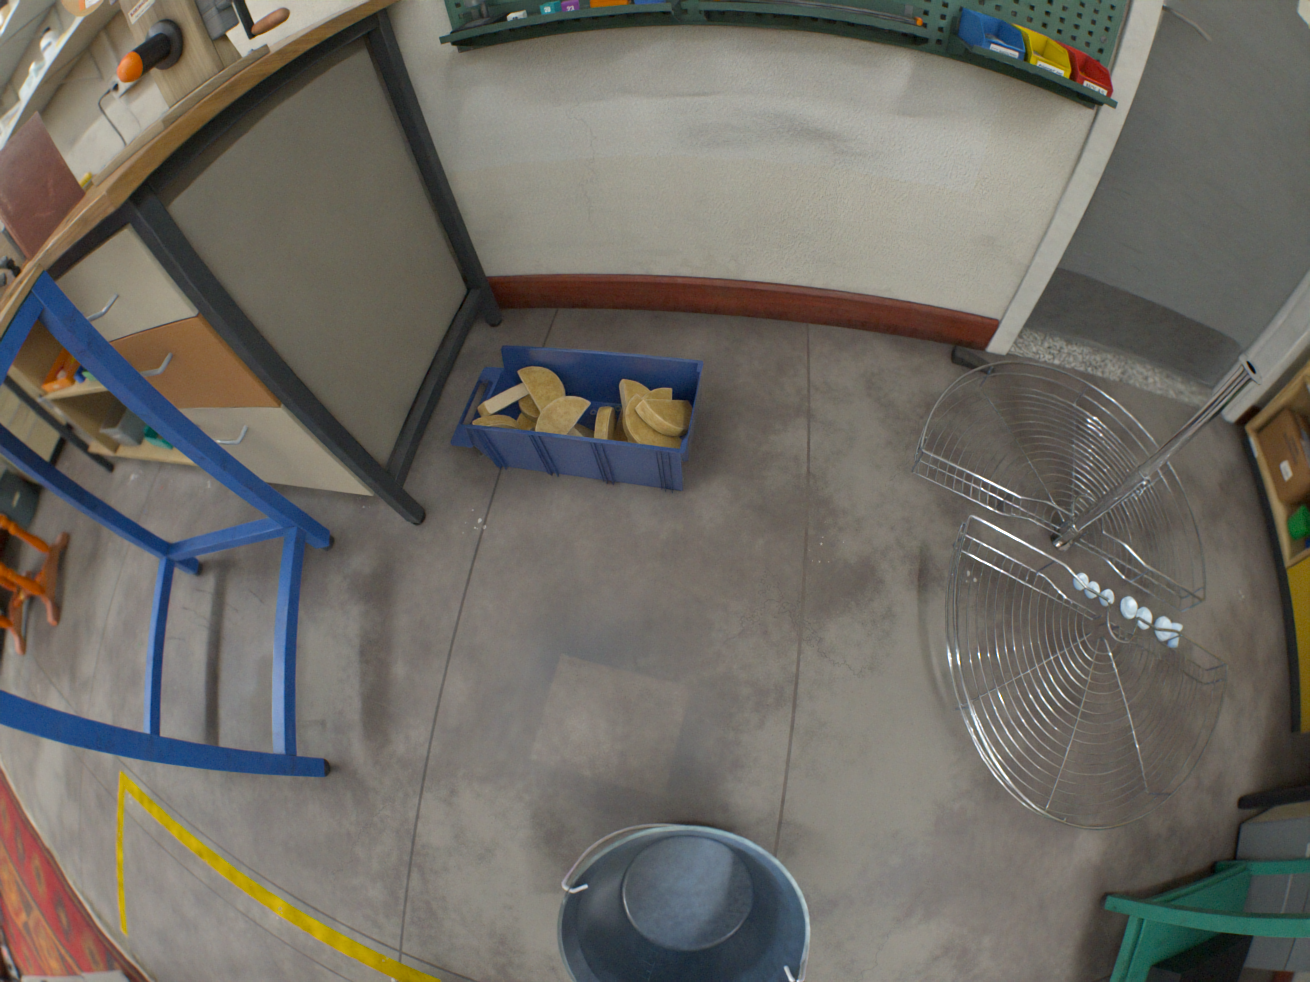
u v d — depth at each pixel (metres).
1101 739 0.738
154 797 0.771
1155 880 0.558
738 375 1.165
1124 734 0.730
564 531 1.027
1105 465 0.998
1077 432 1.043
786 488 1.034
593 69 0.718
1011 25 0.443
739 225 1.014
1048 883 0.631
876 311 1.140
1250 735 0.629
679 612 0.942
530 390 1.054
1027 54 0.433
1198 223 0.658
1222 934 0.322
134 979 0.455
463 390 1.210
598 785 0.816
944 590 0.915
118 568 1.080
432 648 0.939
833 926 0.669
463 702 0.890
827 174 0.857
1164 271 0.829
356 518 1.078
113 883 0.617
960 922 0.634
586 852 0.606
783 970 0.492
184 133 0.299
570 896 0.545
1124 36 0.353
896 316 1.138
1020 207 0.786
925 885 0.680
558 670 0.909
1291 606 0.700
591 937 0.573
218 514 1.124
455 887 0.734
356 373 0.826
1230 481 0.935
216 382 0.603
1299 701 0.578
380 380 0.901
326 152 0.600
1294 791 0.379
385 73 0.639
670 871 0.736
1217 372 1.003
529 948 0.681
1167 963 0.349
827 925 0.672
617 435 1.050
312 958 0.637
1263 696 0.659
